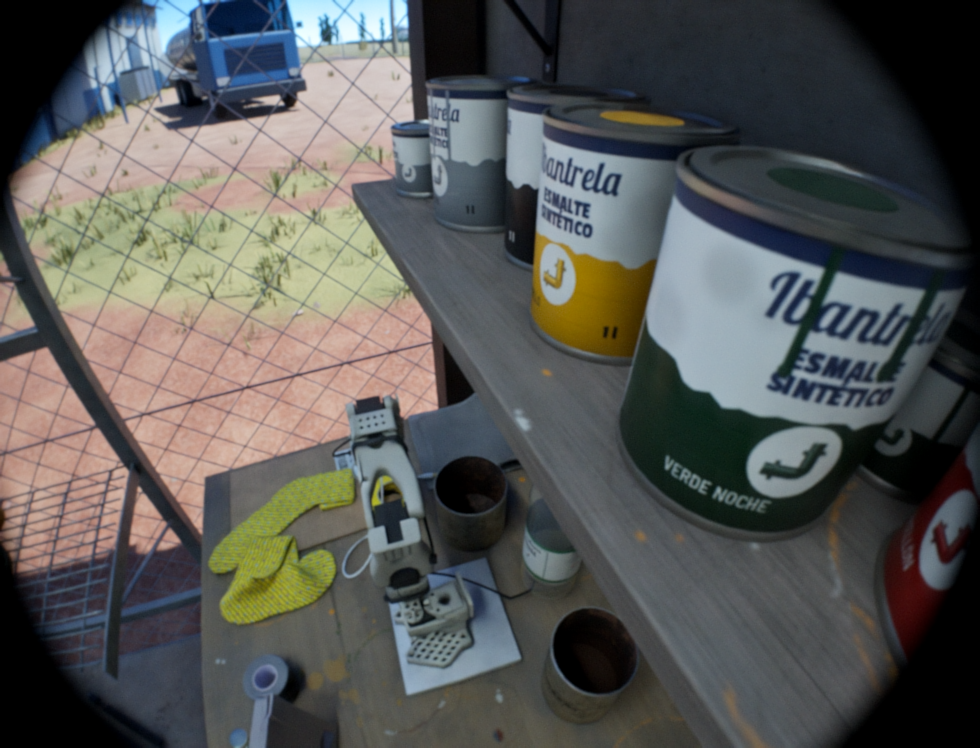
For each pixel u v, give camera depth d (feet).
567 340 0.895
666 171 0.654
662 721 1.647
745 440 0.492
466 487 2.494
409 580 1.725
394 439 1.626
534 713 1.694
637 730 1.628
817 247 0.356
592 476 0.669
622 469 0.679
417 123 1.704
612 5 1.267
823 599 0.506
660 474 0.611
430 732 1.640
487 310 1.049
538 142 1.006
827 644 0.462
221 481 2.603
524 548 1.979
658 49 1.170
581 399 0.804
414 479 1.550
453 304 1.072
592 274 0.787
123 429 2.189
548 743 1.606
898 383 0.408
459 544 2.232
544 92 1.053
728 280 0.431
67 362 1.852
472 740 1.619
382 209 1.614
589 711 1.520
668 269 0.520
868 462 0.634
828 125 0.825
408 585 1.747
